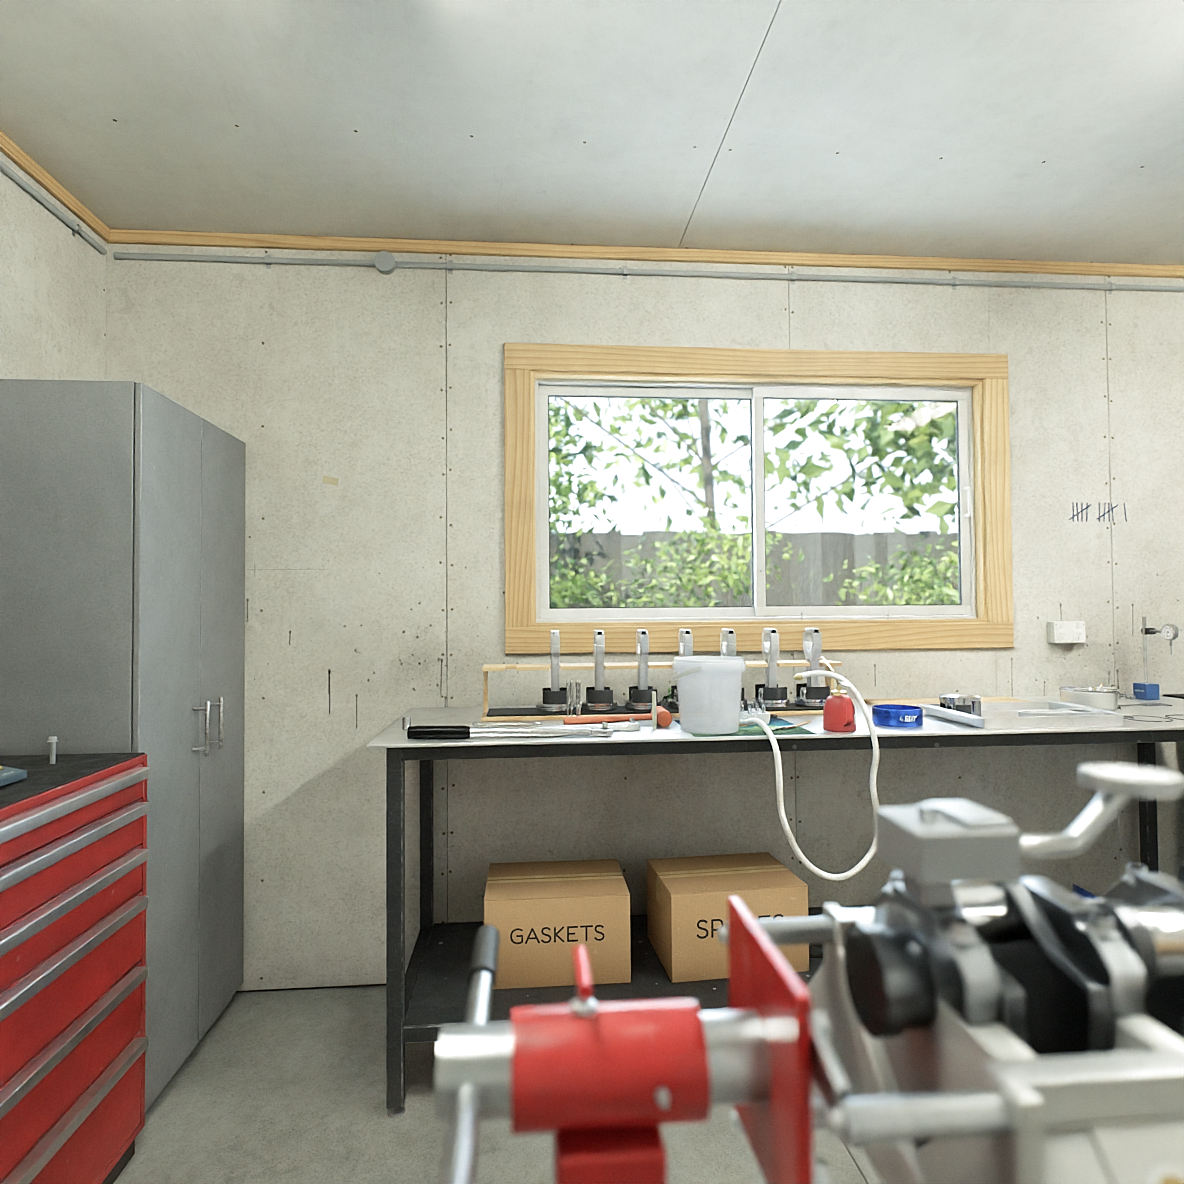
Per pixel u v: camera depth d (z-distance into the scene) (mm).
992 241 2628
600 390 2714
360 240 2564
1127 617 2790
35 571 1795
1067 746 2757
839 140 2051
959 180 2249
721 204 2373
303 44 1688
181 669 2030
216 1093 1976
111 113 1918
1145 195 2339
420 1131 1827
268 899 2503
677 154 2109
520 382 2599
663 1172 613
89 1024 1501
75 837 1472
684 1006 660
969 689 2730
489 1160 1730
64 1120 1448
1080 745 2762
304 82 1810
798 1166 568
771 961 629
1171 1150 527
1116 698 2329
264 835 2507
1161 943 634
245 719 2511
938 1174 611
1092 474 2792
